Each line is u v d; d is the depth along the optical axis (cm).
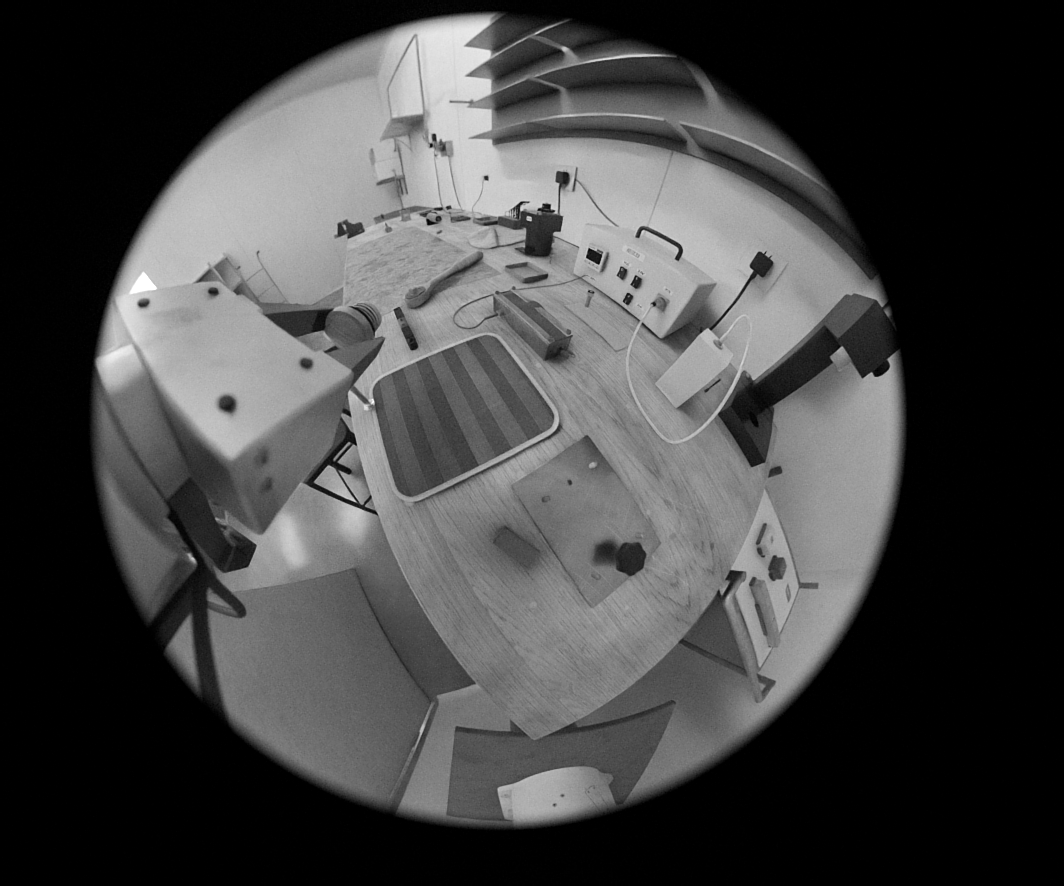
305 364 5.9
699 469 19.6
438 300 34.3
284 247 125.3
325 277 196.3
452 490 19.6
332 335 13.3
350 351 11.1
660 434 21.6
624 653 10.9
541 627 13.4
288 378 5.1
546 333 24.7
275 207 79.1
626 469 20.2
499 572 16.1
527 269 39.9
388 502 18.9
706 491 18.2
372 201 150.1
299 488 98.8
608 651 11.4
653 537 15.7
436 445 21.3
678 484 19.0
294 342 6.3
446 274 36.0
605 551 15.6
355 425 22.9
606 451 21.3
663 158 14.1
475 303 33.4
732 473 18.8
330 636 39.1
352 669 34.3
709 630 26.0
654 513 17.8
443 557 16.7
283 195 74.8
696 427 22.4
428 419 22.7
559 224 37.2
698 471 19.5
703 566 14.1
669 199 20.8
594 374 26.1
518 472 20.5
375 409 23.4
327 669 26.4
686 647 26.9
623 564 12.7
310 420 5.8
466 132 41.0
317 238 147.1
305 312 10.5
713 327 27.8
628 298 30.9
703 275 22.2
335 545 85.6
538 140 29.7
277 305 8.2
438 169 76.1
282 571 71.6
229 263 79.9
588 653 11.6
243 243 80.1
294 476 6.0
